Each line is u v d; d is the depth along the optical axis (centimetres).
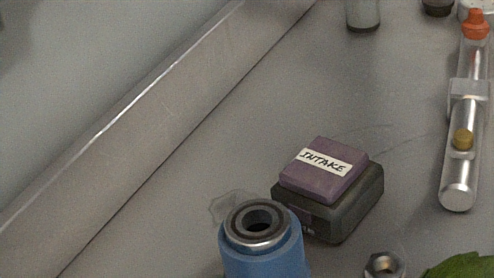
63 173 59.8
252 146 73.2
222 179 69.8
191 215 66.3
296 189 60.1
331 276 58.2
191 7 76.8
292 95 79.4
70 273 62.3
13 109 57.4
